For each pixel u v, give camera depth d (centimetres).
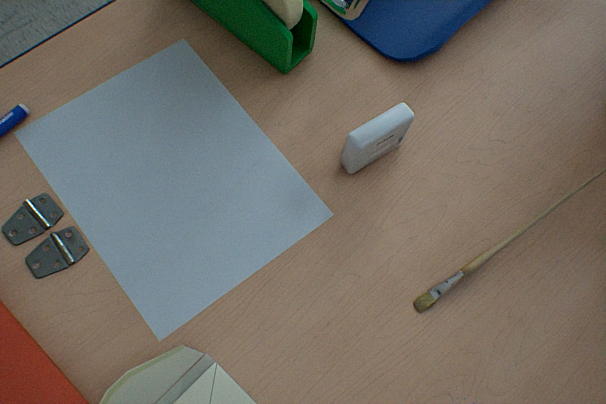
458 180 68.4
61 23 158.7
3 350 56.5
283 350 59.4
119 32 72.5
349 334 60.6
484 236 65.9
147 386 56.3
